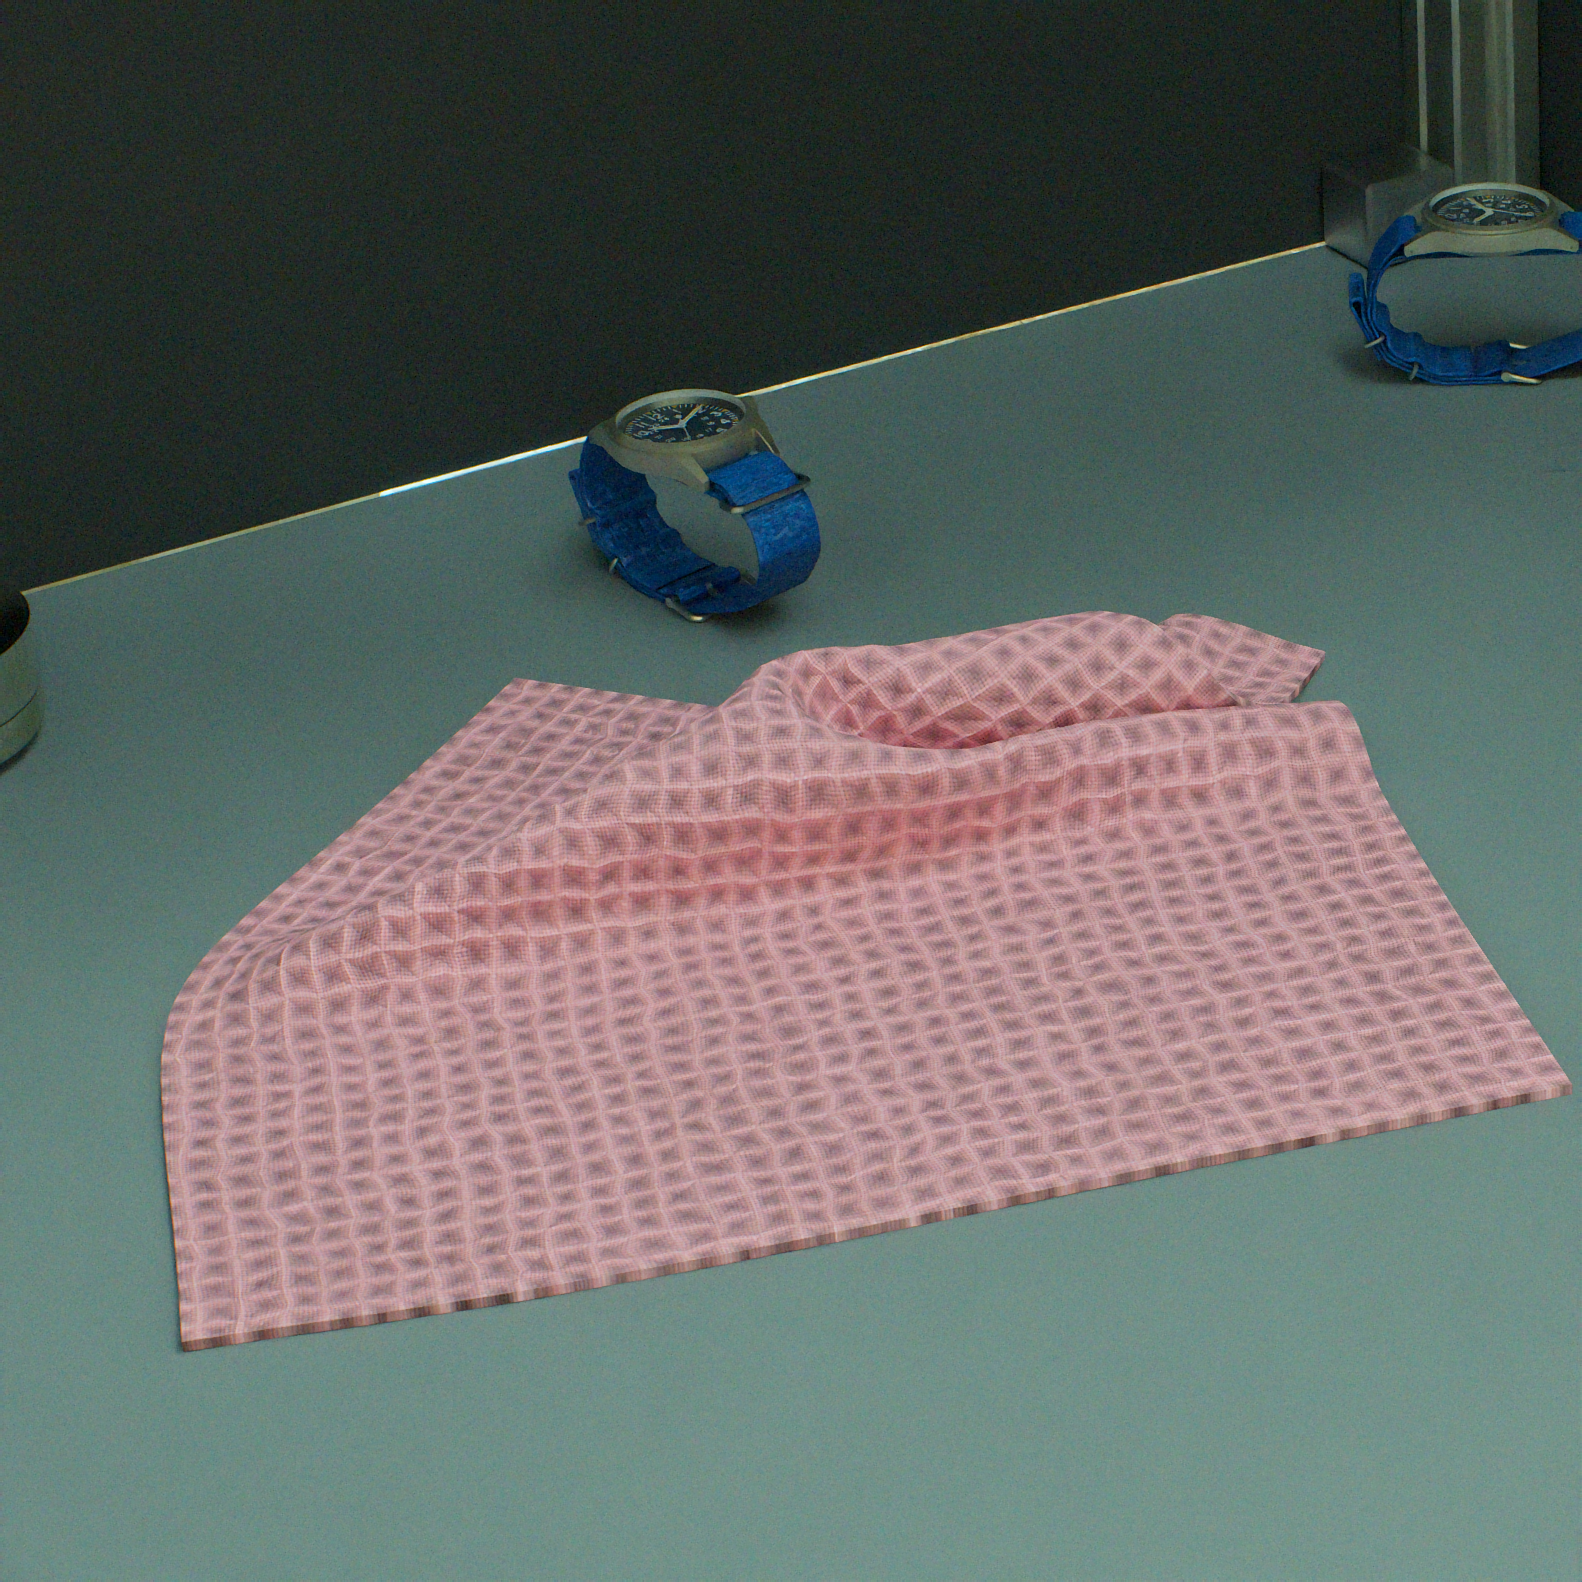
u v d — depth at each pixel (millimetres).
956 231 1254
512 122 1166
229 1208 885
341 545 1162
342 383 1170
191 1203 886
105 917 994
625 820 962
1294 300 1287
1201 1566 783
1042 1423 821
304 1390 834
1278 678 1071
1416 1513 795
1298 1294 855
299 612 1127
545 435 1210
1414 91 1311
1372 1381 830
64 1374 840
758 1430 821
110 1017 955
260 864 1013
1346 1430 817
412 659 1102
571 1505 802
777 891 981
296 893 996
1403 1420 819
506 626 1117
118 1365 842
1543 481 1174
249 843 1022
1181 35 1268
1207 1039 932
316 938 953
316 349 1162
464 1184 891
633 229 1199
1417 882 987
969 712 1008
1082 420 1217
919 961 963
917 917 979
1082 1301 855
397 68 1141
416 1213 882
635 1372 838
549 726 1063
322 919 985
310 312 1156
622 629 1113
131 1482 810
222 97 1118
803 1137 903
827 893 985
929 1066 926
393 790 1037
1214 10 1271
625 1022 944
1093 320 1278
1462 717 1060
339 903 991
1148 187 1283
